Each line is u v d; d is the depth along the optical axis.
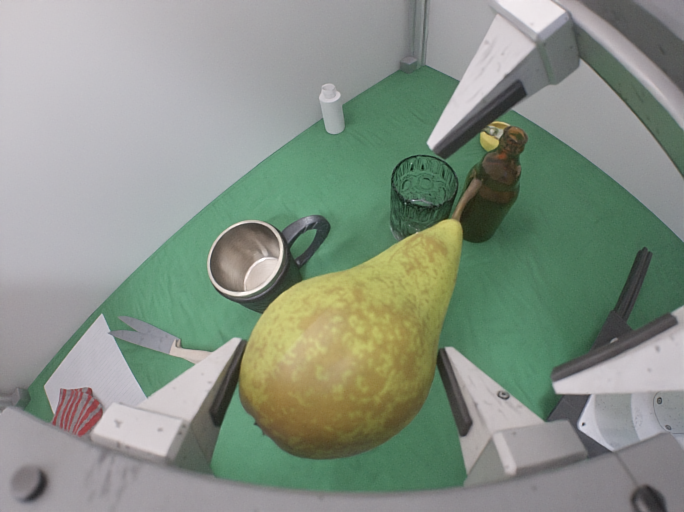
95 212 0.340
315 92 0.497
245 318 0.399
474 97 0.068
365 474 0.300
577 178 0.440
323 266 0.421
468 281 0.388
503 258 0.396
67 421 0.318
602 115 0.376
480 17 0.425
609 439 0.236
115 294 0.439
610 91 0.338
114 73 0.253
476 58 0.066
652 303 0.331
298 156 0.516
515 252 0.397
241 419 0.341
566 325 0.343
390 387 0.068
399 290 0.085
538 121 0.493
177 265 0.448
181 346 0.390
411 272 0.092
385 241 0.427
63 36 0.185
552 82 0.066
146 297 0.430
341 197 0.468
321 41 0.426
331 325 0.071
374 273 0.089
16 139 0.205
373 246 0.426
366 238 0.432
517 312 0.361
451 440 0.306
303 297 0.080
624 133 0.361
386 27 0.491
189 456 0.051
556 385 0.054
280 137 0.514
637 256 0.360
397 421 0.071
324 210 0.461
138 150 0.339
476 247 0.408
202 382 0.069
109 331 0.409
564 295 0.361
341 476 0.301
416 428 0.318
